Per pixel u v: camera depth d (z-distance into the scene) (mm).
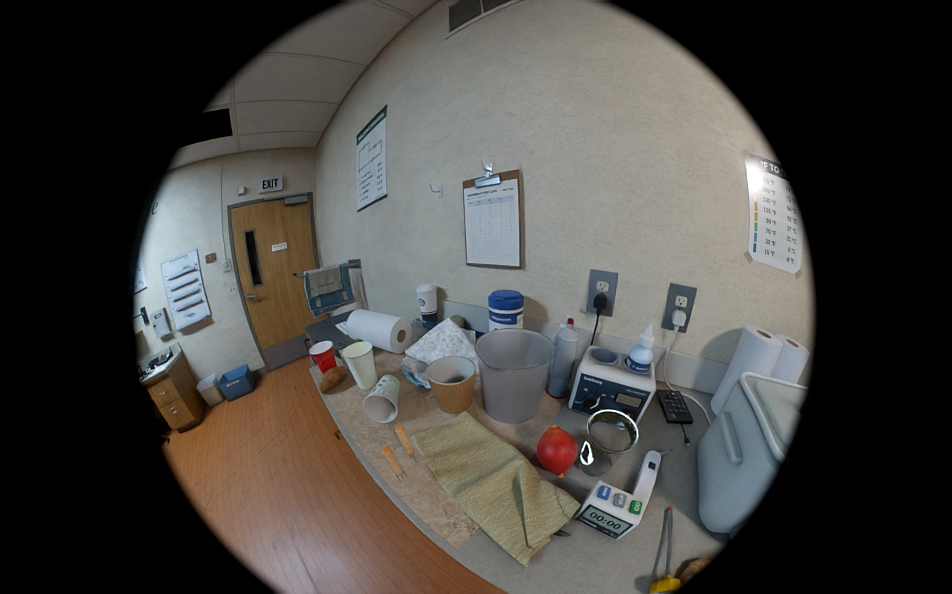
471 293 831
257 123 738
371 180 1049
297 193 1752
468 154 625
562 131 418
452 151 658
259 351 1756
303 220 1953
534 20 225
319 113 1102
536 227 583
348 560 443
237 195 1148
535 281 644
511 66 382
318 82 693
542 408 436
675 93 168
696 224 295
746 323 246
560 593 93
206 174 696
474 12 274
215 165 749
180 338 813
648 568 78
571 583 103
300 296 2154
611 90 274
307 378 1861
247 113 538
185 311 864
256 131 829
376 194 1052
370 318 675
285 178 1576
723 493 84
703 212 271
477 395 494
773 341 143
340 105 1110
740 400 140
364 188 1126
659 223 362
